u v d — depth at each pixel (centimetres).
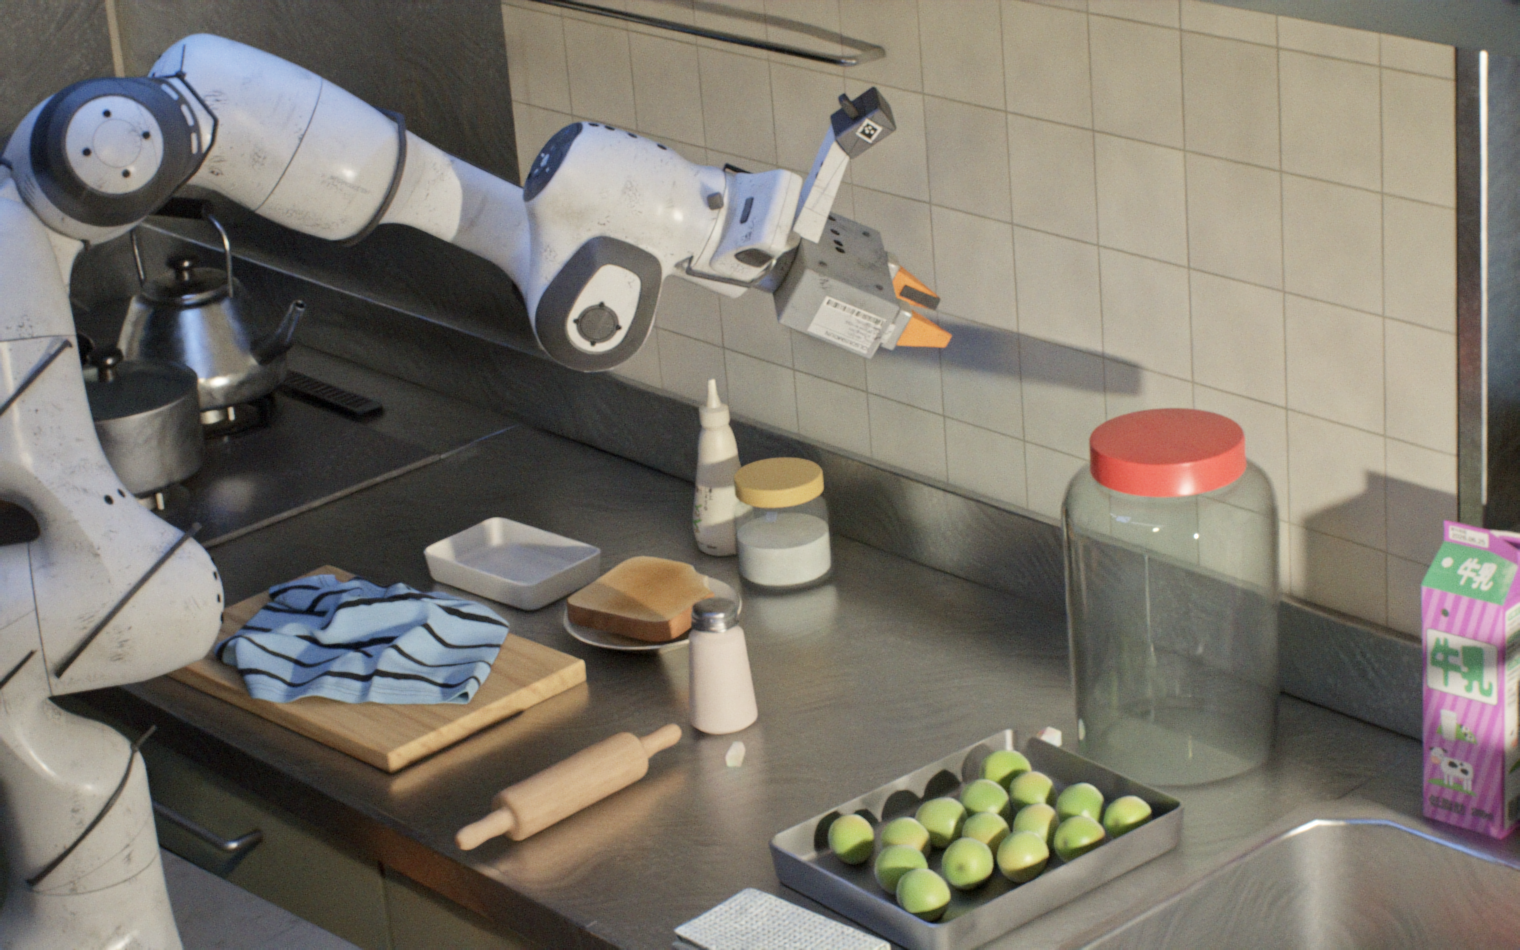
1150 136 275.9
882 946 247.0
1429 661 255.3
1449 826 258.8
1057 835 256.2
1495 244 253.7
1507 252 254.9
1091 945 247.5
